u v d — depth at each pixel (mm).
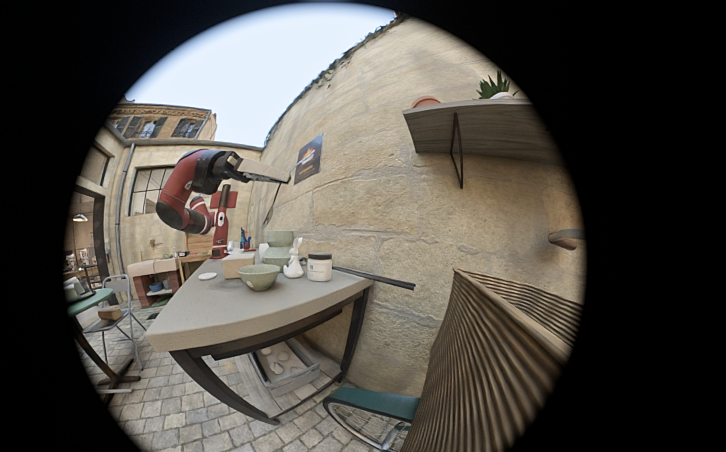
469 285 73
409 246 355
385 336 429
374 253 457
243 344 153
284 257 412
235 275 308
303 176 709
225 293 210
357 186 458
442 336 121
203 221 292
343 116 372
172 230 901
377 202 413
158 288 586
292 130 838
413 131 132
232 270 301
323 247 647
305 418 272
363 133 348
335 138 471
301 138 710
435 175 212
